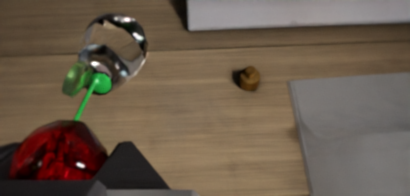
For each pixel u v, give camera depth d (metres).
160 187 0.107
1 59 0.605
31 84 0.582
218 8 0.613
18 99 0.570
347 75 0.581
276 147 0.527
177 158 0.522
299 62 0.593
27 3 0.661
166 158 0.522
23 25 0.638
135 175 0.116
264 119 0.548
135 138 0.537
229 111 0.555
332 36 0.616
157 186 0.107
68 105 0.564
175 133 0.540
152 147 0.530
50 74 0.590
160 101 0.565
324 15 0.614
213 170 0.513
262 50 0.605
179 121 0.549
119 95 0.571
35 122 0.552
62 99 0.569
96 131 0.543
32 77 0.588
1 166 0.134
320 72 0.584
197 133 0.539
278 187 0.501
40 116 0.556
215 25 0.613
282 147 0.527
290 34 0.620
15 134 0.543
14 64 0.600
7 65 0.600
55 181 0.079
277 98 0.564
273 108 0.556
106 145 0.533
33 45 0.618
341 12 0.614
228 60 0.597
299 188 0.500
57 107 0.563
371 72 0.583
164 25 0.633
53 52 0.610
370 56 0.597
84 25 0.636
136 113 0.556
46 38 0.624
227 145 0.530
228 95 0.568
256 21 0.614
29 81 0.585
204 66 0.593
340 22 0.615
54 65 0.598
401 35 0.615
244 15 0.613
